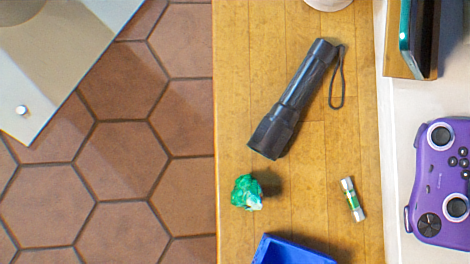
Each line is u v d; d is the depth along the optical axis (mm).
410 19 545
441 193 713
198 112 1345
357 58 810
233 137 750
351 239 777
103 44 1294
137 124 1305
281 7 789
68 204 1244
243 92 761
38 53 1253
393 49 739
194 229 1311
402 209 726
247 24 773
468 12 776
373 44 819
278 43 782
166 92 1331
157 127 1316
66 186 1247
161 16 1351
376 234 787
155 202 1295
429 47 747
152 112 1318
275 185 758
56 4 1276
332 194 777
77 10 1287
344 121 794
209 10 1381
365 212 787
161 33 1344
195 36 1364
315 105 786
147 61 1328
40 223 1223
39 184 1233
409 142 739
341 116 794
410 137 741
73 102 1272
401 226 723
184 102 1339
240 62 765
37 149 1240
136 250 1271
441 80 762
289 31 788
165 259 1286
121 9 1314
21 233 1211
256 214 746
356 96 803
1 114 1217
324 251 765
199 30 1369
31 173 1231
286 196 760
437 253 732
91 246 1246
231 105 755
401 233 722
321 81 792
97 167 1270
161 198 1299
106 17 1302
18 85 1234
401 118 740
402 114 741
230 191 741
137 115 1307
